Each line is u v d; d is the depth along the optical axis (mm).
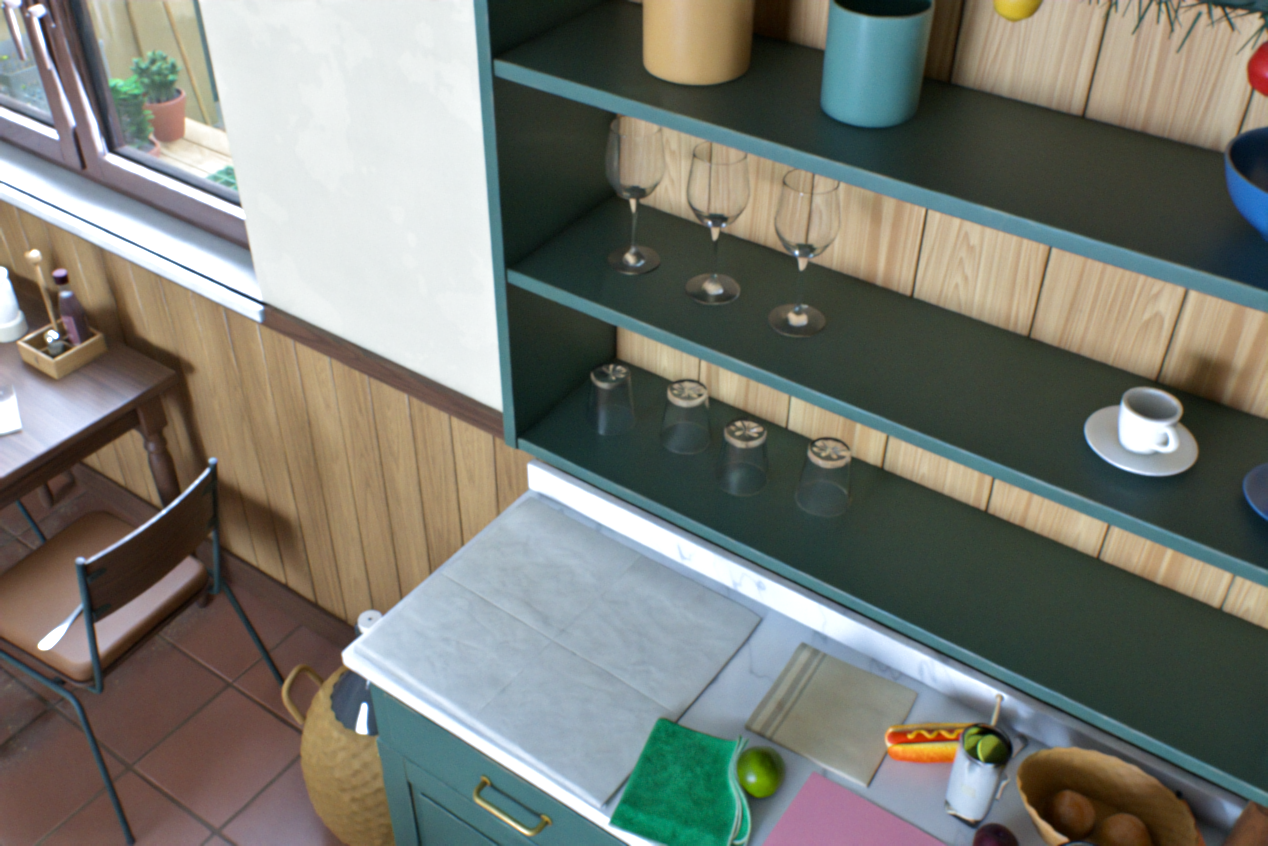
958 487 1733
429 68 1948
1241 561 1241
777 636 2011
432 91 1970
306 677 3126
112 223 2832
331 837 2770
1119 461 1339
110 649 2603
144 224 2829
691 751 1827
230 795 2857
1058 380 1475
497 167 1578
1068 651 1528
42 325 3011
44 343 2923
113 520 2899
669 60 1419
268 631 3245
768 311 1591
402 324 2337
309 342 2523
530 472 2262
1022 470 1348
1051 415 1423
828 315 1583
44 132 2969
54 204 2901
